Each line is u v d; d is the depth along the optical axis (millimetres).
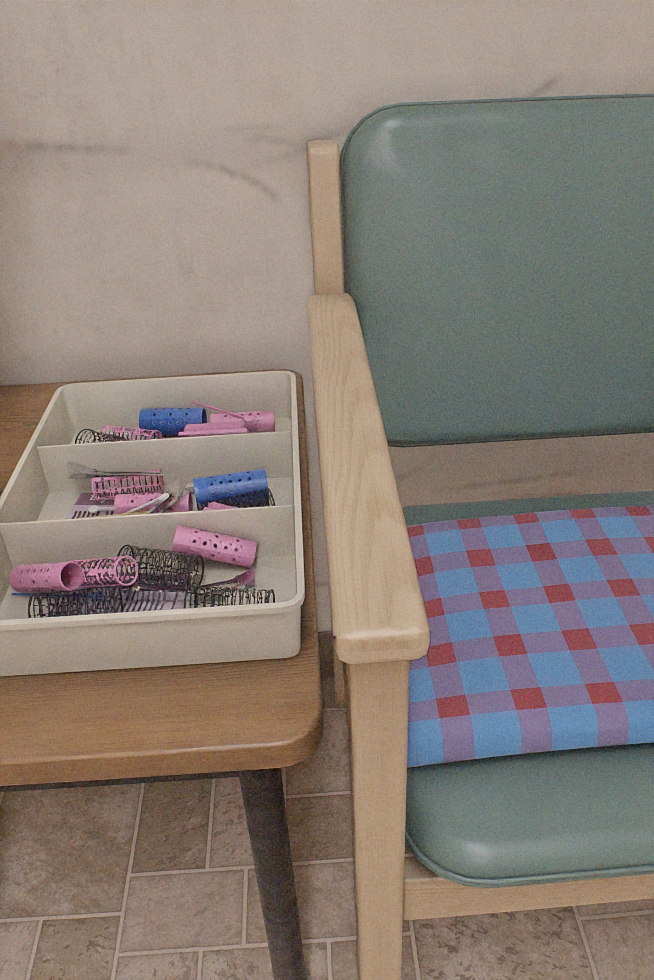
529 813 582
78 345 950
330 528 495
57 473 734
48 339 943
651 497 916
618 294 830
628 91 827
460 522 827
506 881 561
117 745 499
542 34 793
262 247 898
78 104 804
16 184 843
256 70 797
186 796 1109
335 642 424
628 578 734
